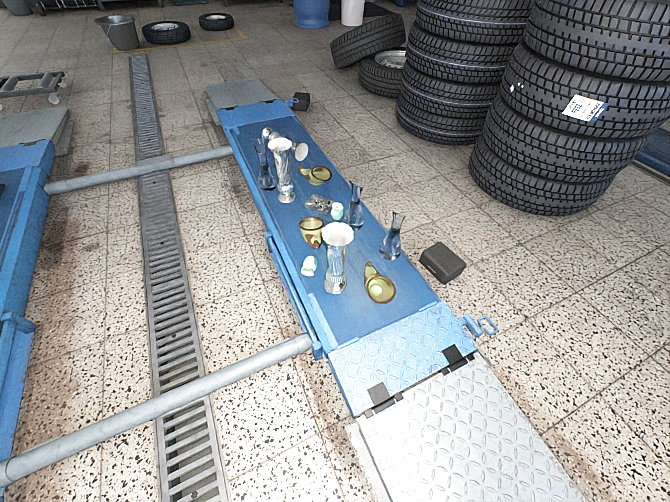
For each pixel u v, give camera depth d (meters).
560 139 1.248
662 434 0.913
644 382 1.013
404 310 1.021
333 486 0.814
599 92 1.089
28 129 1.851
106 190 1.599
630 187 1.723
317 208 1.327
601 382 1.009
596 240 1.441
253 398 0.953
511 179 1.478
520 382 1.003
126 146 1.880
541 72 1.186
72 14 3.851
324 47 3.224
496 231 1.465
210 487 0.808
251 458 0.851
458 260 1.239
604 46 1.009
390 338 0.962
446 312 1.028
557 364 1.046
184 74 2.653
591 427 0.921
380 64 2.349
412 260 1.335
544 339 1.105
